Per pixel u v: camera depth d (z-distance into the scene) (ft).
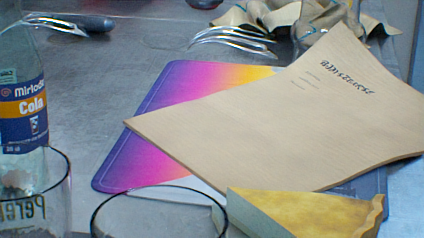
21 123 1.911
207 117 2.436
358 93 2.614
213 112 2.478
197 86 2.720
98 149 2.277
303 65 2.760
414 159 2.250
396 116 2.479
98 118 2.477
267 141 2.295
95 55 3.014
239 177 2.092
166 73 2.830
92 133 2.376
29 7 3.594
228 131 2.347
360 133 2.333
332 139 2.287
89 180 2.107
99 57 2.994
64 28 3.316
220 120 2.418
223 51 3.079
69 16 3.279
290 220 1.754
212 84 2.739
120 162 2.190
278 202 1.824
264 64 2.952
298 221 1.751
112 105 2.574
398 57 7.126
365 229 1.686
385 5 6.928
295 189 2.036
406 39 7.040
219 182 2.066
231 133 2.334
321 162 2.172
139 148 2.272
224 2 3.721
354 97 2.592
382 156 2.194
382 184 2.098
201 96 2.638
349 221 1.756
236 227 1.903
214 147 2.249
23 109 1.898
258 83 2.690
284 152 2.230
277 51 3.089
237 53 3.060
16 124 1.907
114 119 2.472
